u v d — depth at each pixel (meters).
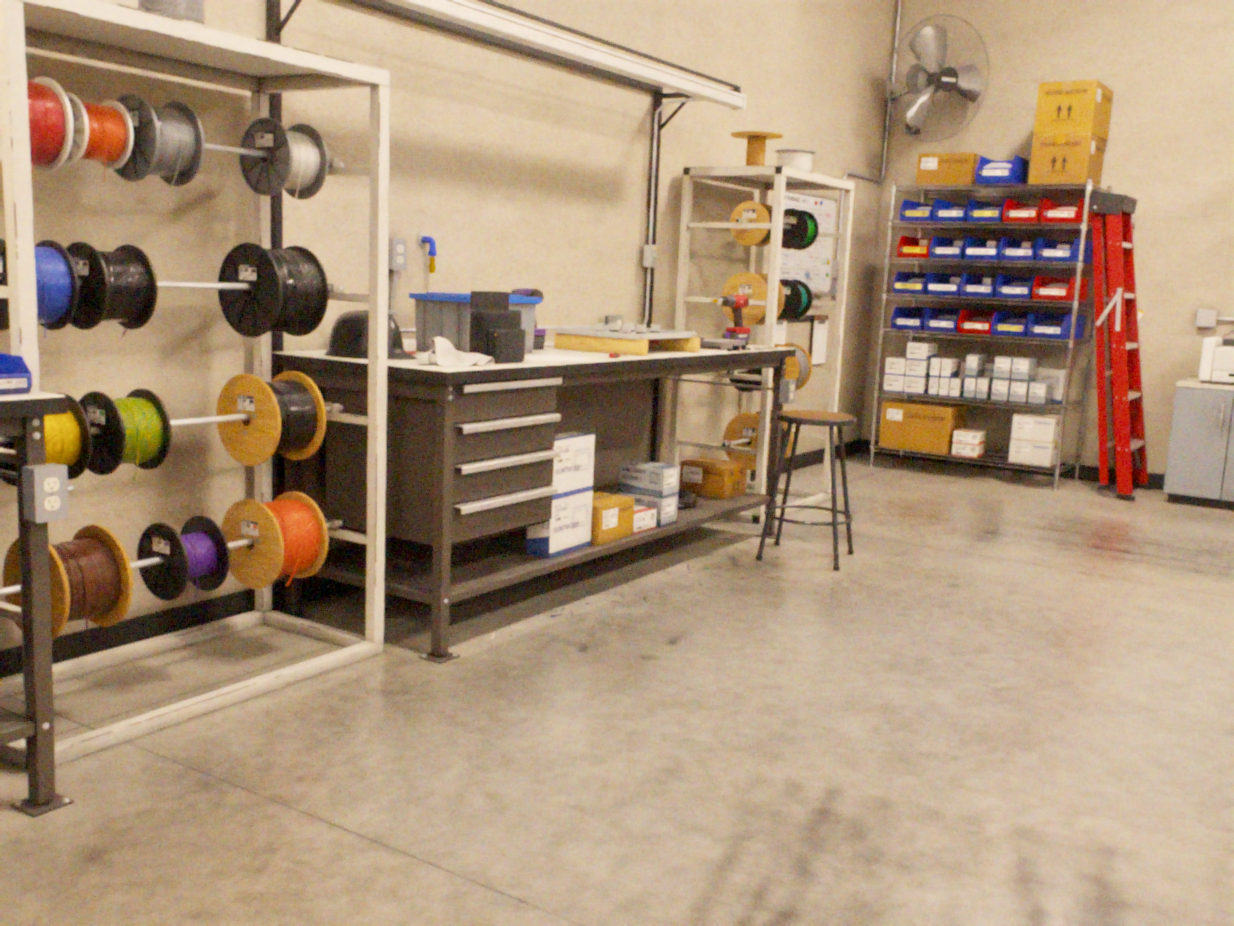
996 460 8.008
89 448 2.859
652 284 5.788
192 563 3.206
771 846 2.525
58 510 2.449
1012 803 2.796
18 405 2.368
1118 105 7.365
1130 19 7.279
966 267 7.979
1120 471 7.029
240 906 2.207
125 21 2.688
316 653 3.634
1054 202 7.328
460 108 4.527
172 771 2.767
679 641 3.910
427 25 4.325
